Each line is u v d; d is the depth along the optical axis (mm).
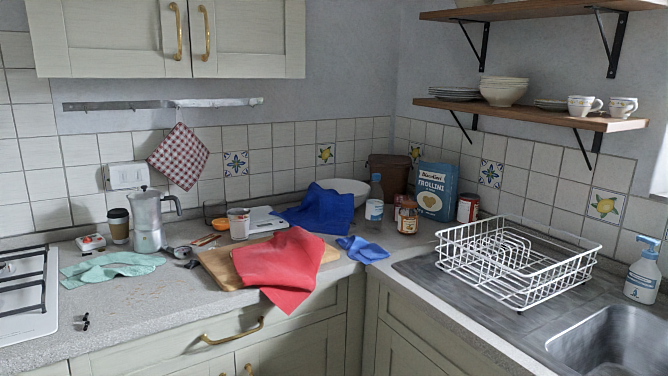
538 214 1424
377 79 1885
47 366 899
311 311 1271
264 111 1634
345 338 1375
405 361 1228
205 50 1164
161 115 1436
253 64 1247
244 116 1596
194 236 1421
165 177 1487
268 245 1288
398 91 1951
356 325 1381
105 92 1330
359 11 1742
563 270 1260
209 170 1567
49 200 1315
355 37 1767
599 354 1089
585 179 1277
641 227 1165
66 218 1353
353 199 1561
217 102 1523
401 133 1961
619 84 1173
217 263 1200
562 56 1296
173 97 1442
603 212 1245
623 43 1152
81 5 995
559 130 1335
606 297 1106
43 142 1268
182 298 1054
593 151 1250
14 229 1285
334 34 1711
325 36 1692
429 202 1620
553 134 1353
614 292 1131
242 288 1107
